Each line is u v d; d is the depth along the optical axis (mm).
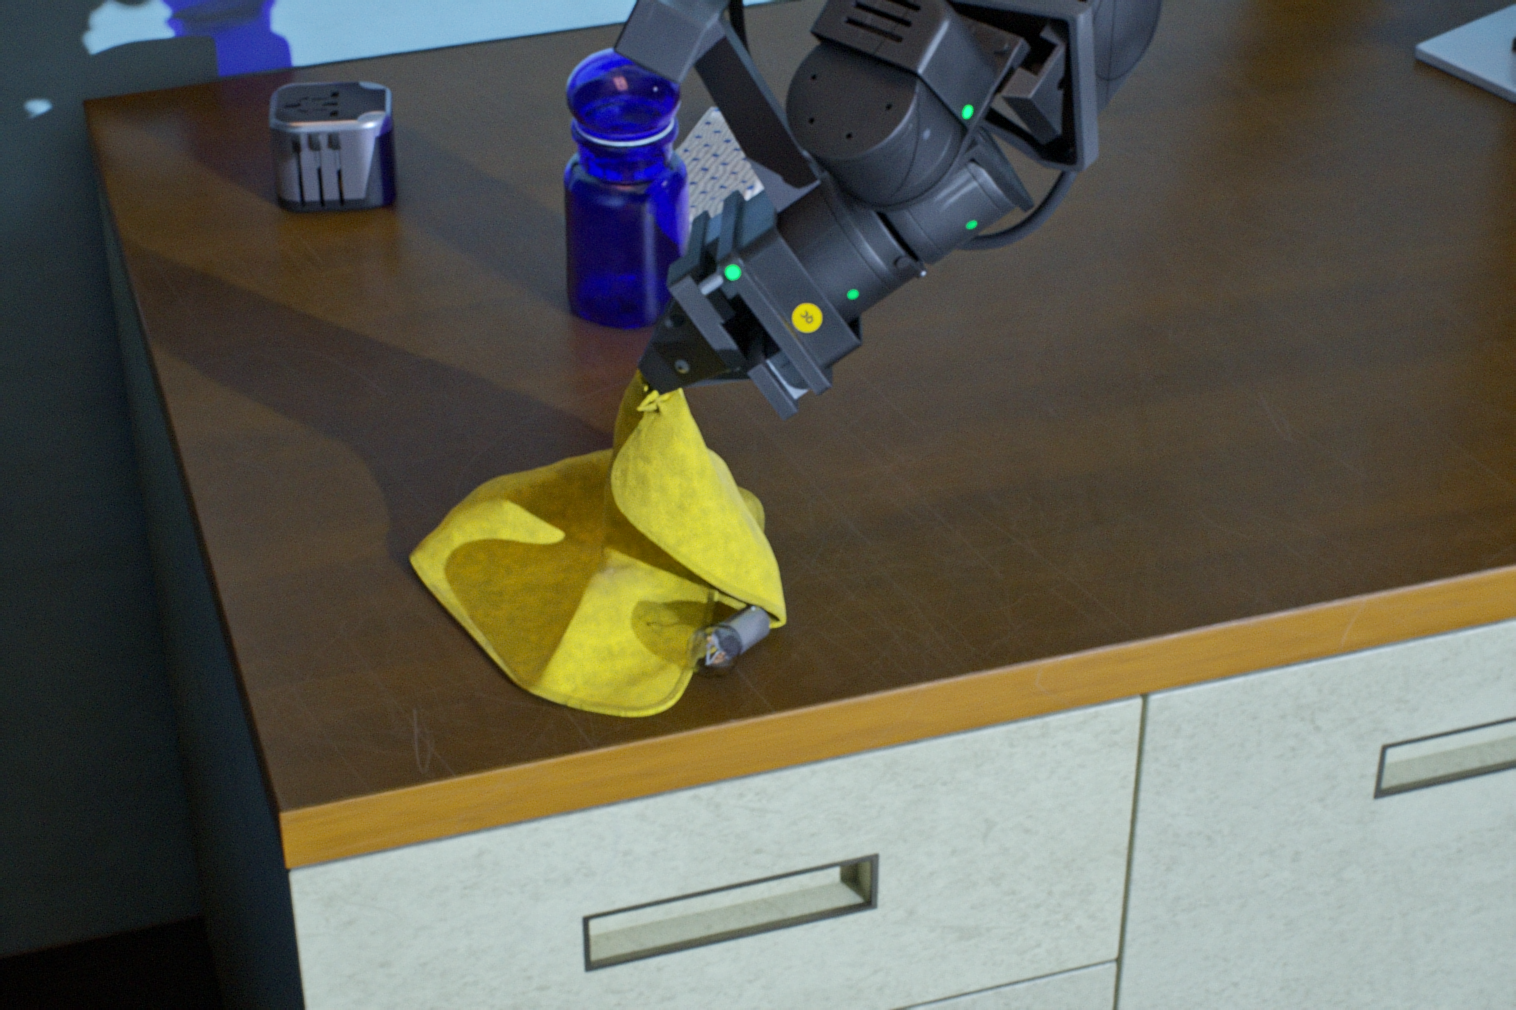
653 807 1238
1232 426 1404
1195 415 1412
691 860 1261
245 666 1253
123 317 1680
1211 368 1447
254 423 1407
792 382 1192
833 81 1143
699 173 1603
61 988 2055
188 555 1477
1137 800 1326
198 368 1448
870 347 1463
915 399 1424
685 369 1217
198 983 2090
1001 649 1262
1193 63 1721
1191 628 1274
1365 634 1307
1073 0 1166
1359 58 1726
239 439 1396
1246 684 1305
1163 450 1387
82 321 1775
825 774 1257
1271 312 1490
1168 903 1369
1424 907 1427
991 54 1166
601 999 1291
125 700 1940
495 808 1209
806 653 1260
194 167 1618
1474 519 1341
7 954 2025
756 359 1190
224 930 1795
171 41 1693
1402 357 1455
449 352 1460
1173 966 1395
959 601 1290
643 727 1219
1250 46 1739
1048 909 1347
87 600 1887
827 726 1240
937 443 1392
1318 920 1408
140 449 1757
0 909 2005
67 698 1925
